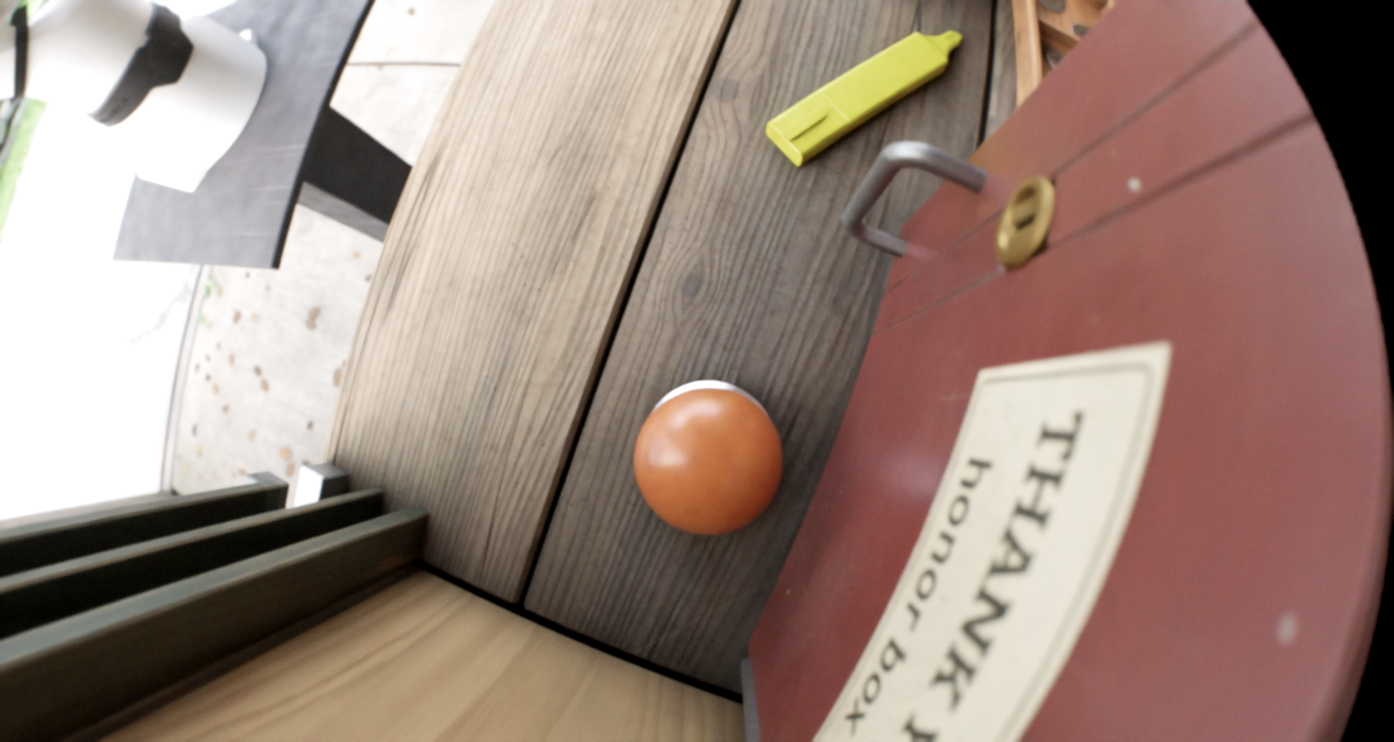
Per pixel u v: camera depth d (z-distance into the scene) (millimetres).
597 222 226
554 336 235
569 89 222
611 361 231
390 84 1145
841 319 209
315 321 1242
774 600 202
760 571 226
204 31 268
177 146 312
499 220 235
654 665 281
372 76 1154
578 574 243
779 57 200
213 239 360
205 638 123
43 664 66
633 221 223
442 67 1111
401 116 1145
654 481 156
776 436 154
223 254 358
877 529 124
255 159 345
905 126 192
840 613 127
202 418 1371
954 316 113
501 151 232
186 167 354
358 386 258
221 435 1354
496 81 229
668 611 236
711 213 216
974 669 61
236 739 108
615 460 235
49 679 67
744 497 149
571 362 234
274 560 153
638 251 226
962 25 176
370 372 256
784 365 216
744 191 212
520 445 242
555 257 231
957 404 100
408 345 250
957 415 98
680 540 232
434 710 159
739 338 219
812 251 209
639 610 239
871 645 100
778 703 142
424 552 258
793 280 212
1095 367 53
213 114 314
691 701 221
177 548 134
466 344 244
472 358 243
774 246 212
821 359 213
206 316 1338
